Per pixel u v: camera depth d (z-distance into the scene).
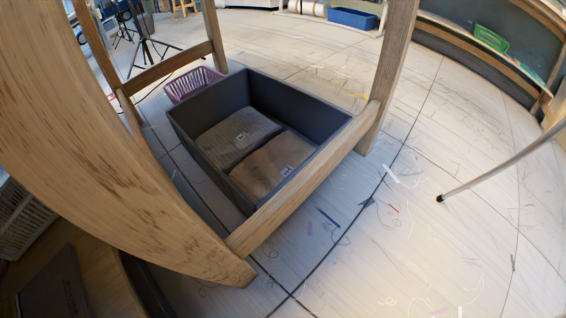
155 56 1.387
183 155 0.649
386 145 0.627
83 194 0.061
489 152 0.567
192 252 0.152
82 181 0.059
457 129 0.661
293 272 0.407
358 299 0.351
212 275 0.213
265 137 0.632
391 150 0.612
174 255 0.135
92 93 0.053
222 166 0.568
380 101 0.444
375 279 0.374
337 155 0.374
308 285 0.384
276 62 1.051
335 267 0.405
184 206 0.142
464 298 0.284
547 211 0.318
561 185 0.346
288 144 0.613
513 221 0.365
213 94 0.629
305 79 0.914
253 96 0.752
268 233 0.322
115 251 0.243
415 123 0.691
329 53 1.117
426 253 0.389
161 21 2.726
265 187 0.522
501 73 0.892
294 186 0.313
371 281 0.373
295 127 0.675
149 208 0.096
